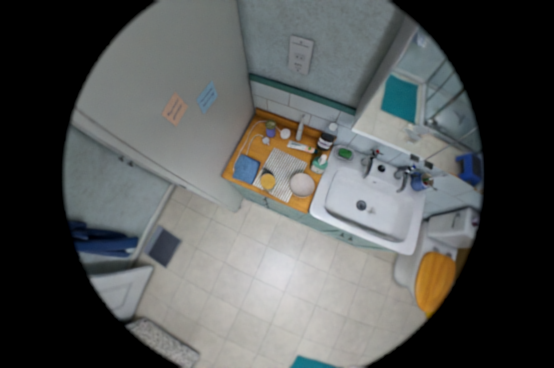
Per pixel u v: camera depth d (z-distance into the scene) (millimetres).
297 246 1670
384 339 1389
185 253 1663
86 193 976
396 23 414
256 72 827
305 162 1014
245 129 1102
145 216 1604
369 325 1442
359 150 1024
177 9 366
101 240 1054
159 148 520
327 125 947
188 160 684
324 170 1002
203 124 684
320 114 894
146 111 427
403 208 1006
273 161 1019
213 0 450
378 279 1562
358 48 538
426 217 1420
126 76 338
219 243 1688
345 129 915
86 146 886
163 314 1492
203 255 1657
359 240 1175
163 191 1734
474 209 945
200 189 863
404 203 1007
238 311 1509
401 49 361
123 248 1214
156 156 521
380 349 1358
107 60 280
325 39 558
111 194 1173
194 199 1817
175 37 406
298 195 929
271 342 1425
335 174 1062
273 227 1725
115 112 350
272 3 511
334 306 1507
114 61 296
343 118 850
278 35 612
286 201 951
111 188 1158
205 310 1511
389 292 1522
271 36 627
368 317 1465
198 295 1550
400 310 1465
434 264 1169
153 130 473
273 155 1030
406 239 883
